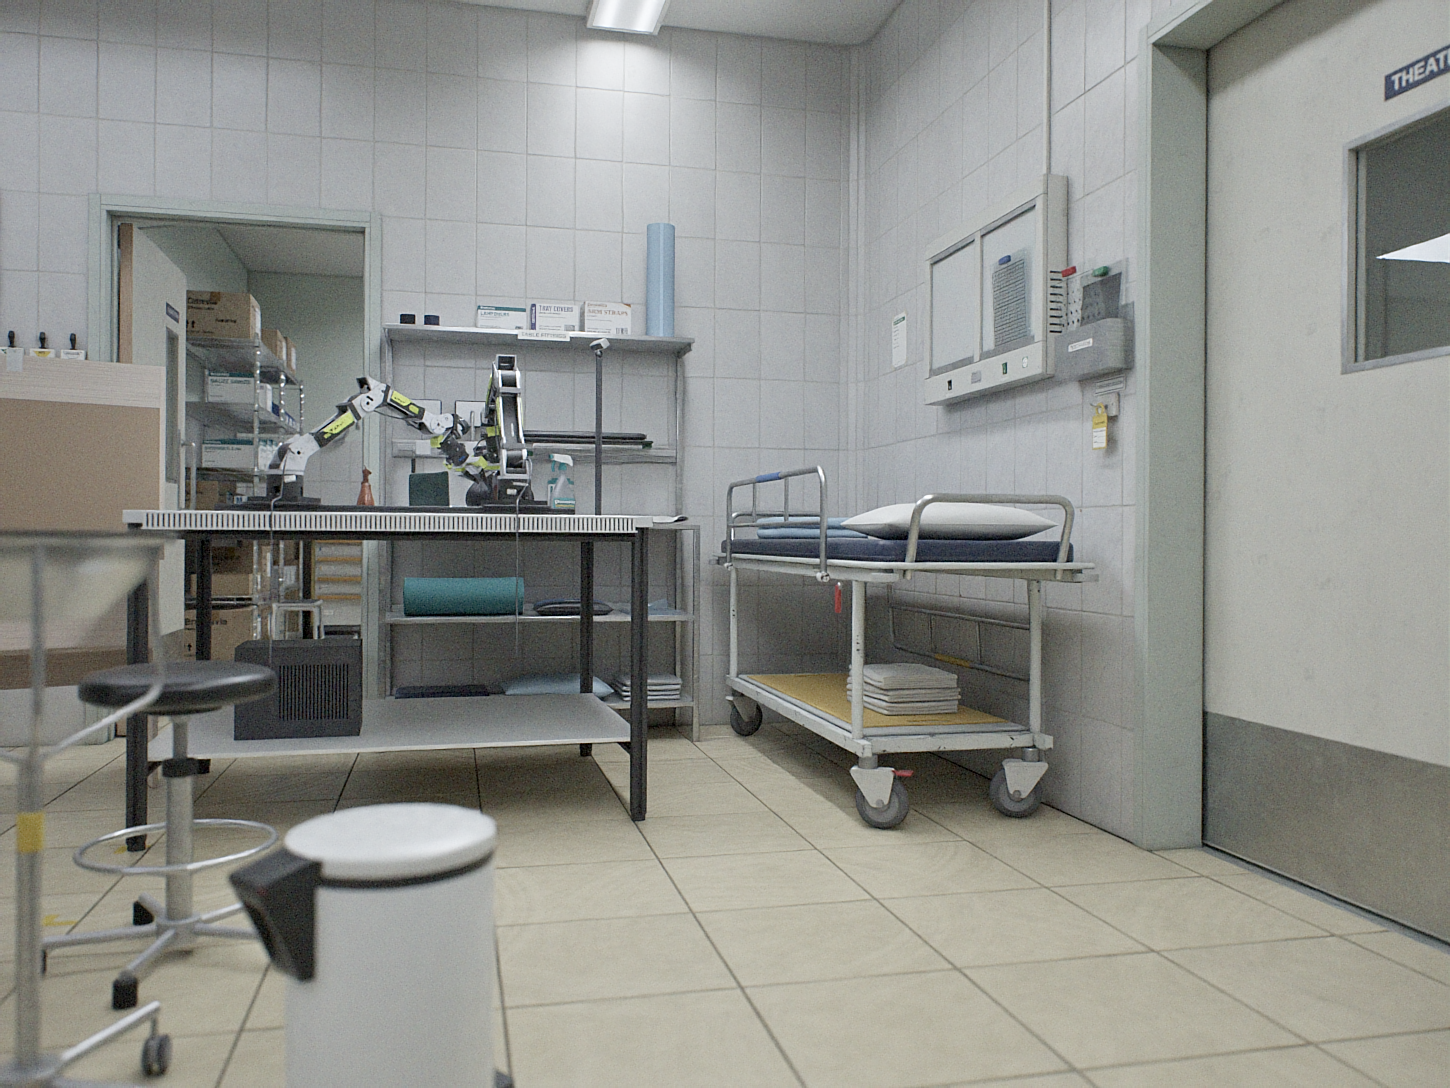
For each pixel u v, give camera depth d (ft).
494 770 12.897
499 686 15.447
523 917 7.922
